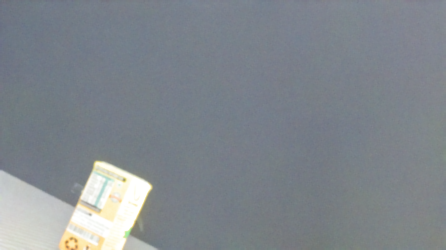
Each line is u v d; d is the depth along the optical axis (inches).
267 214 64.50
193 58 69.82
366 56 62.54
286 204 63.88
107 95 73.26
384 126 61.03
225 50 68.50
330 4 64.62
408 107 60.32
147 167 70.24
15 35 79.18
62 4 77.18
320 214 62.42
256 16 67.62
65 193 73.67
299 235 62.97
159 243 68.56
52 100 75.94
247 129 66.46
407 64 60.83
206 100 68.62
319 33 64.72
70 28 76.31
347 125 62.48
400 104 60.66
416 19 60.96
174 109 69.91
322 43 64.48
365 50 62.65
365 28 62.90
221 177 66.89
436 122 59.08
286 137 64.75
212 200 66.94
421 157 59.26
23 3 79.37
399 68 61.10
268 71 66.36
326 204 62.32
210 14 69.70
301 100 64.62
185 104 69.49
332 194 62.21
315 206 62.72
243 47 67.76
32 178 75.58
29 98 77.19
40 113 76.33
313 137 63.67
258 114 66.21
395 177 60.02
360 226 60.75
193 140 68.61
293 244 63.08
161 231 68.66
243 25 68.06
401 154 60.05
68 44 76.12
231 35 68.45
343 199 61.73
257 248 64.44
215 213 66.63
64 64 75.97
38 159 75.61
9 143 77.43
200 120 68.60
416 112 59.96
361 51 62.80
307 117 64.16
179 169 68.80
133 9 73.42
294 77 65.20
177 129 69.48
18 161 76.62
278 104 65.51
